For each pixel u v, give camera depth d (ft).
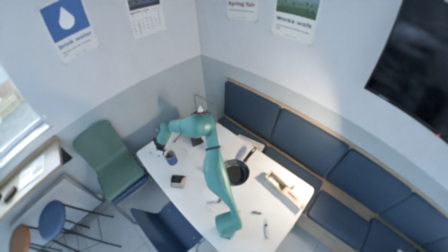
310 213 3.653
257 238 2.599
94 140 3.815
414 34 1.163
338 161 3.602
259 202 3.068
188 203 3.086
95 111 3.644
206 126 1.953
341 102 2.951
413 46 1.260
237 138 4.195
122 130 4.633
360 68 2.281
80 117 3.365
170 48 4.402
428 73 1.248
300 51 2.991
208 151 2.045
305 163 4.469
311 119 3.751
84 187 4.311
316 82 3.147
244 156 3.821
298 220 4.299
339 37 2.250
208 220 2.856
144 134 5.419
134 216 2.667
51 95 2.524
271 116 4.531
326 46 2.533
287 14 2.656
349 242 2.986
